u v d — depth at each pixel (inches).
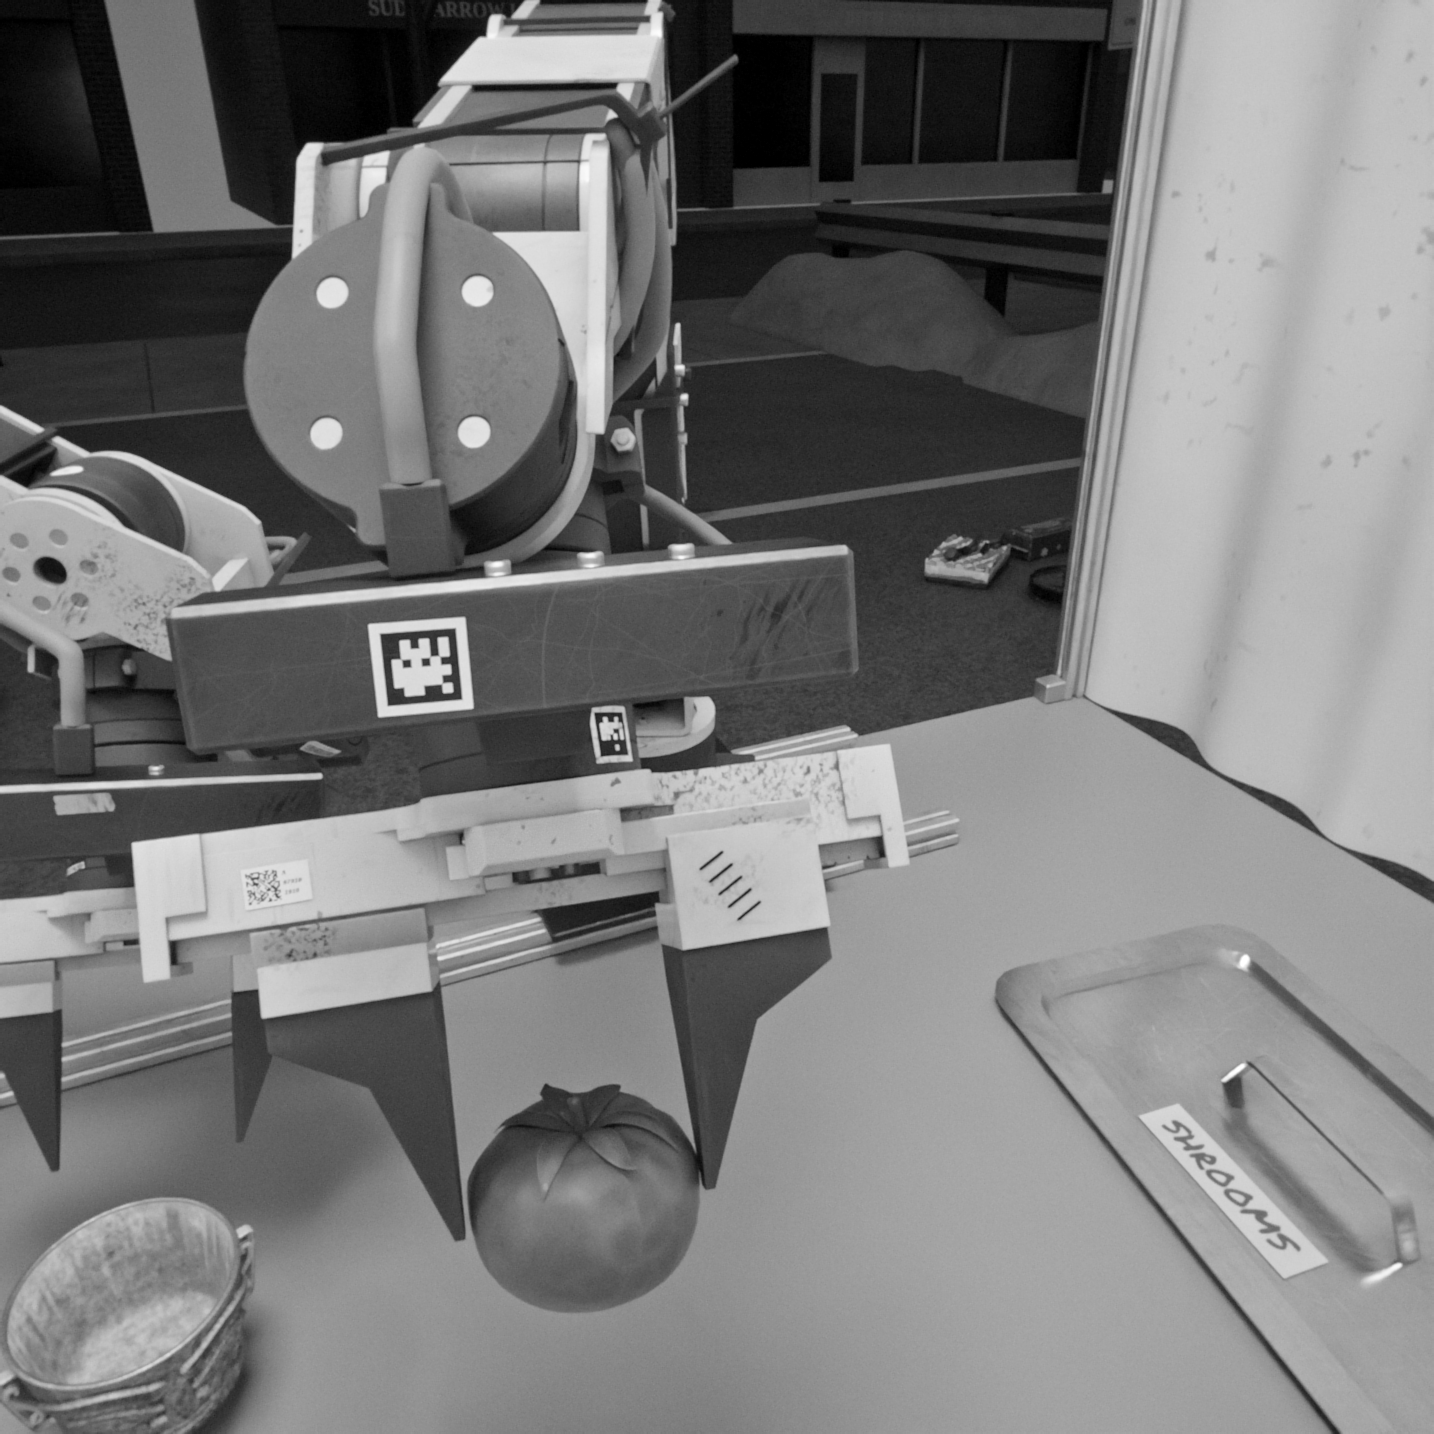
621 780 10.78
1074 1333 18.72
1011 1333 18.74
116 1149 22.40
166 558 16.83
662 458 23.37
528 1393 17.95
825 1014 25.56
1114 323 33.97
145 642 17.37
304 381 8.79
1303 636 31.63
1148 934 27.94
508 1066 24.26
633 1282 10.69
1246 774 34.19
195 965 27.36
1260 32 29.36
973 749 36.38
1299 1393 17.79
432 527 8.49
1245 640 33.08
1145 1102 23.02
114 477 17.76
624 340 11.61
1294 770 32.96
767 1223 20.68
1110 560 37.40
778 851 11.35
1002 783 34.47
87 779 15.59
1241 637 33.22
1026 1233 20.43
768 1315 19.08
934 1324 18.89
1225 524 34.06
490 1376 18.20
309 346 8.83
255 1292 19.58
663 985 26.50
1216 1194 20.99
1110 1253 20.04
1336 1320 18.77
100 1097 23.62
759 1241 20.35
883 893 29.58
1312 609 31.22
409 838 11.00
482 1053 24.61
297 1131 22.74
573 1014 25.66
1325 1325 18.70
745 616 8.68
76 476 17.34
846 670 8.94
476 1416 17.64
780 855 11.35
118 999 26.31
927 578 132.88
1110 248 33.55
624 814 11.56
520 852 10.44
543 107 10.27
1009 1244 20.23
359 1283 19.71
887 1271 19.78
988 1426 17.40
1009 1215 20.77
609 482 12.40
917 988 26.29
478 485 8.66
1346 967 26.75
